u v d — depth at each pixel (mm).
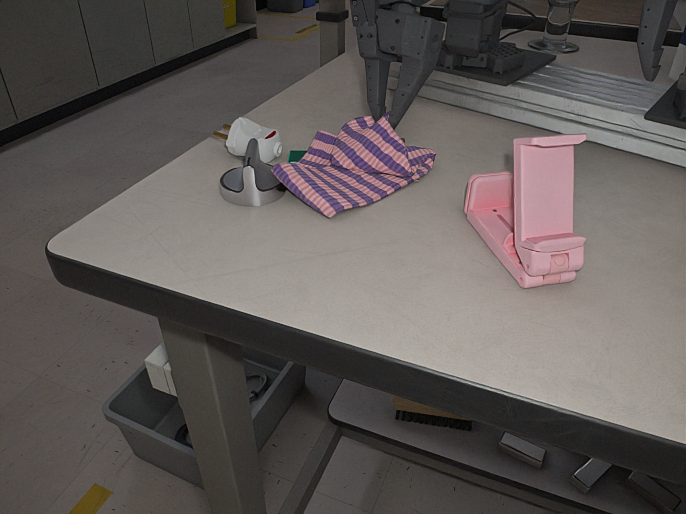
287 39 4240
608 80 590
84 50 2717
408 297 338
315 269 362
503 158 510
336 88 680
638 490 864
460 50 568
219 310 331
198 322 346
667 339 307
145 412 1164
